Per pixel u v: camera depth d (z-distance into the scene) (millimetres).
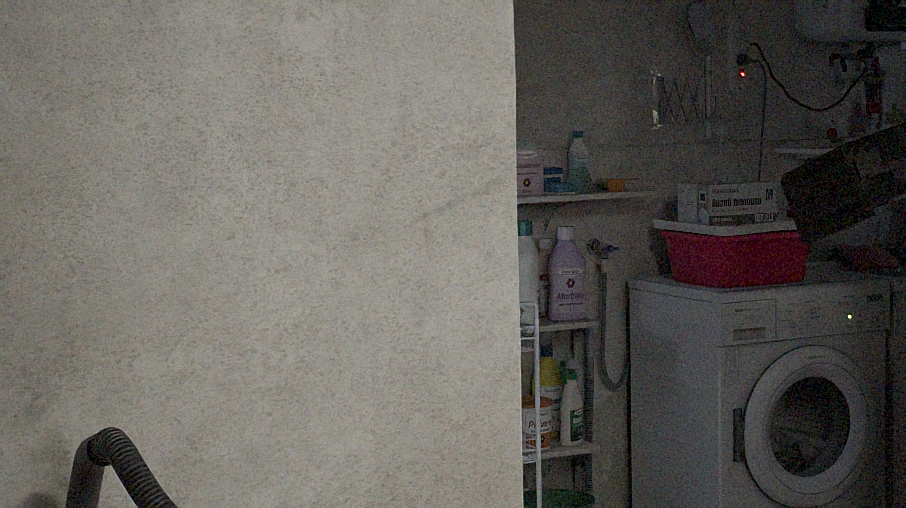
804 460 4867
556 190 4589
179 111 2126
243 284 2182
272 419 2215
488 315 2355
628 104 4978
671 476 4765
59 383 2080
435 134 2295
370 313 2270
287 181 2200
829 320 4672
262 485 2216
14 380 2054
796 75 5256
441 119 2298
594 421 4970
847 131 5367
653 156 4996
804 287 4634
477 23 2312
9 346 2048
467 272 2334
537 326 4365
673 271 4787
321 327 2238
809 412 5023
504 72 2338
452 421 2341
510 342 2374
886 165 617
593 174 4902
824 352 4628
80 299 2084
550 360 4801
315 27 2202
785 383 4576
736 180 4755
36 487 2077
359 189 2250
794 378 4597
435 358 2321
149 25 2100
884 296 4758
